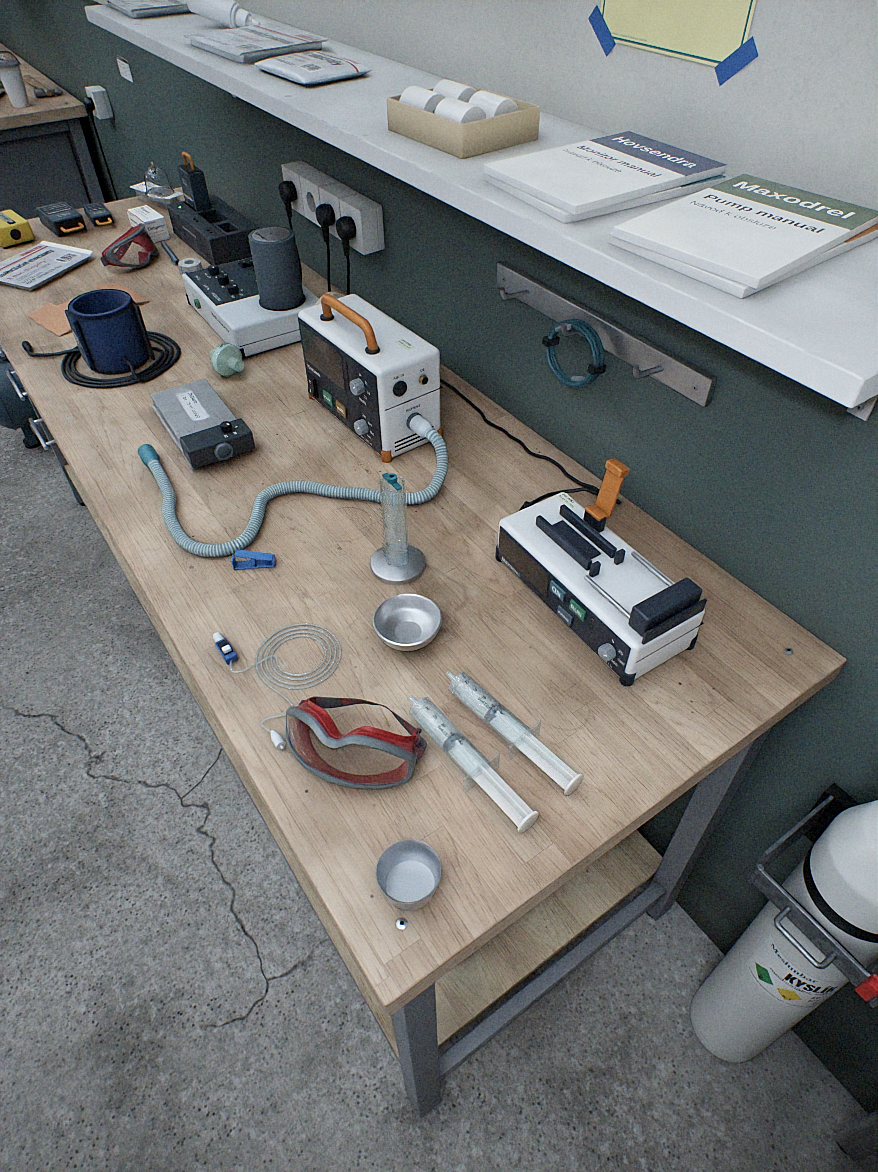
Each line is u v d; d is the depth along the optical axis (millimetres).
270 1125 1335
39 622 2176
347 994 1483
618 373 1080
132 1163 1298
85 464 1249
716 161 788
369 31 1226
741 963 1190
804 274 634
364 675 939
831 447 848
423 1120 1339
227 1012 1462
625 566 966
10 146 2845
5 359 2496
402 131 914
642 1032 1434
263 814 1562
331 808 813
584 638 960
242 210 1996
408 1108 1352
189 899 1615
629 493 1171
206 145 2014
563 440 1255
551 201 724
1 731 1916
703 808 1235
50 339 1551
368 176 1412
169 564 1080
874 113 673
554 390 1219
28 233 1892
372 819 804
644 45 829
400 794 824
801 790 1130
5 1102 1361
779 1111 1346
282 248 1406
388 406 1177
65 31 2661
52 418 1346
